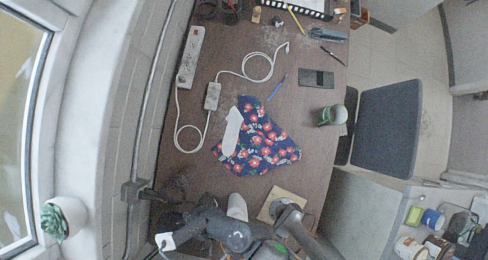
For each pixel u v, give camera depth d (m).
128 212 0.572
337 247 0.988
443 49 1.521
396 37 1.521
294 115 0.765
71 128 0.324
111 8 0.329
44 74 0.276
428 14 1.529
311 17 0.768
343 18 0.773
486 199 0.478
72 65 0.326
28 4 0.170
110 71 0.326
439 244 0.495
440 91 1.510
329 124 0.705
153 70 0.581
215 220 0.433
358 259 0.769
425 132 1.502
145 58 0.547
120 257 0.536
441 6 1.461
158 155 0.811
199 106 0.765
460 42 1.258
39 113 0.274
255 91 0.766
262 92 0.766
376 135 0.839
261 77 0.767
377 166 0.790
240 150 0.735
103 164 0.344
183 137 0.763
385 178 1.084
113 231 0.495
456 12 1.215
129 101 0.508
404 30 1.522
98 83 0.325
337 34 0.723
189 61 0.733
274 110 0.765
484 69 0.937
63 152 0.323
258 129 0.740
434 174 1.493
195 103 0.766
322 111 0.729
